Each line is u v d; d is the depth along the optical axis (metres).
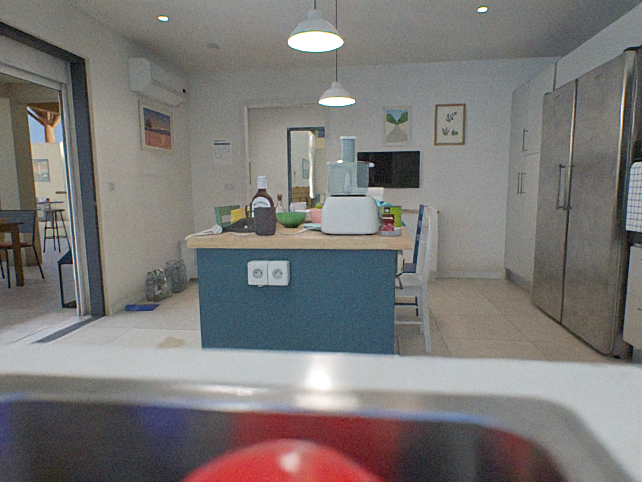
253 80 5.037
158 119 4.434
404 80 4.833
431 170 4.928
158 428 0.356
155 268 4.437
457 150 4.864
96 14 3.390
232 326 1.623
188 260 4.880
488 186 4.876
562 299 3.225
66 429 0.366
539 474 0.292
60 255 7.126
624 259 2.542
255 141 7.439
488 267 4.997
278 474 0.227
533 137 4.047
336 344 1.582
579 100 2.947
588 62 3.045
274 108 7.323
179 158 4.963
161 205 4.553
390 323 1.547
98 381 0.388
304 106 7.257
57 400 0.366
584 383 0.383
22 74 3.032
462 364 0.426
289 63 4.769
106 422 0.361
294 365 0.428
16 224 4.709
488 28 3.773
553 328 3.233
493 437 0.319
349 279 1.543
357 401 0.350
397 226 1.561
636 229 2.272
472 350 2.814
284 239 1.537
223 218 5.307
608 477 0.256
